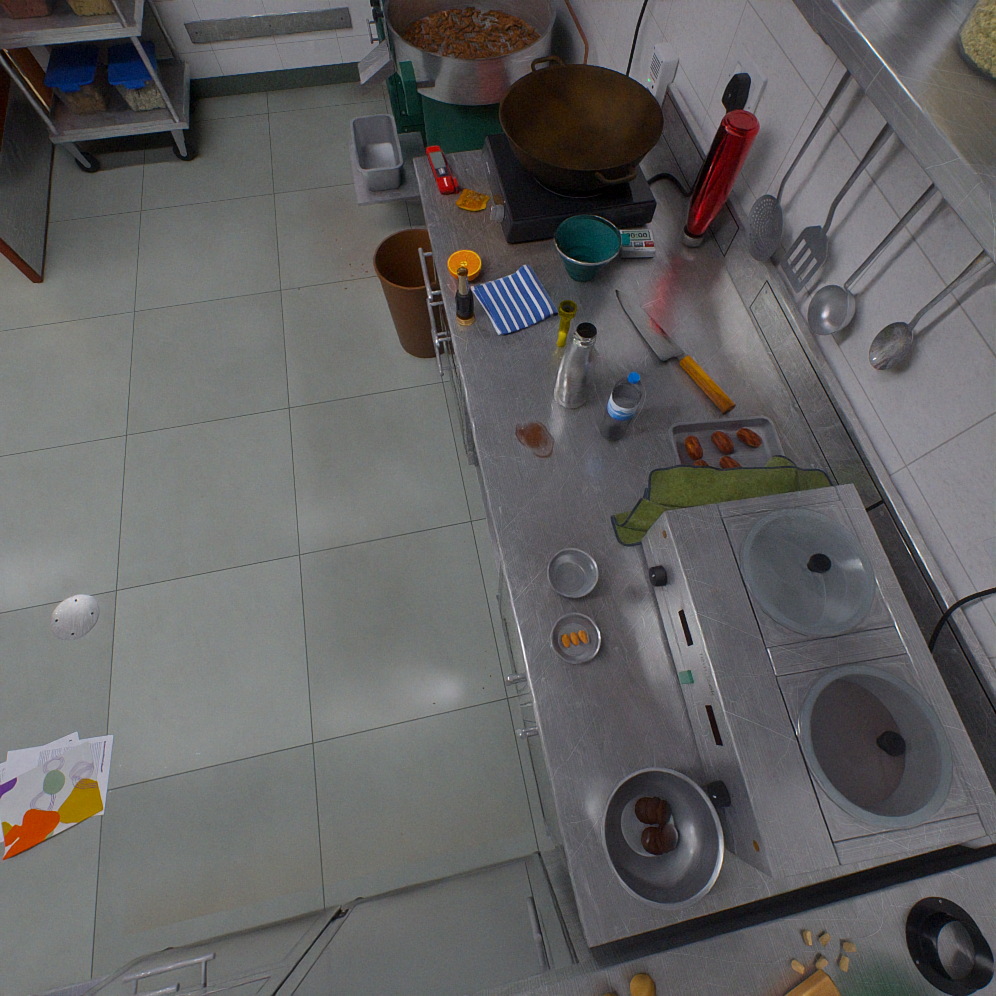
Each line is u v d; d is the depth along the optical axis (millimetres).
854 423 891
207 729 1580
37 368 2062
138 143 2574
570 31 1848
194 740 1568
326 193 2465
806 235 905
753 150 1048
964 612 788
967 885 725
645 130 1123
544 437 983
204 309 2189
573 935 837
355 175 2083
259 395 2033
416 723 1597
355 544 1810
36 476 1886
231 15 2442
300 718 1596
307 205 2433
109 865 1445
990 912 714
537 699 807
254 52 2586
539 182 1154
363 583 1759
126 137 2589
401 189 2057
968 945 699
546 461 964
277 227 2376
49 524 1818
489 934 912
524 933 885
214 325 2158
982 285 677
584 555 869
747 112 945
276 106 2701
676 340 1076
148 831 1477
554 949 804
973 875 730
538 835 1491
